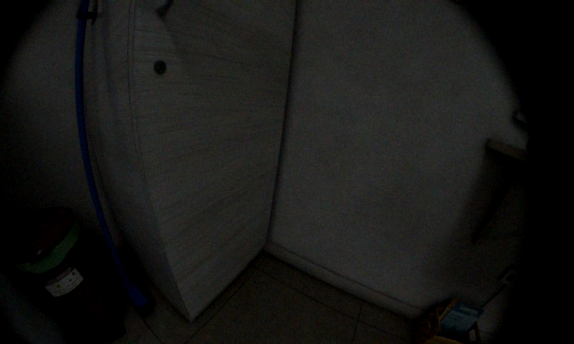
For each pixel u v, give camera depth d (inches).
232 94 16.23
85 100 19.23
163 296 29.19
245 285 33.81
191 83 12.17
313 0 17.27
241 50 14.68
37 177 16.58
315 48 20.71
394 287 26.24
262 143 24.14
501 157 10.67
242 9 12.33
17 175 13.66
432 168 17.67
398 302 25.93
